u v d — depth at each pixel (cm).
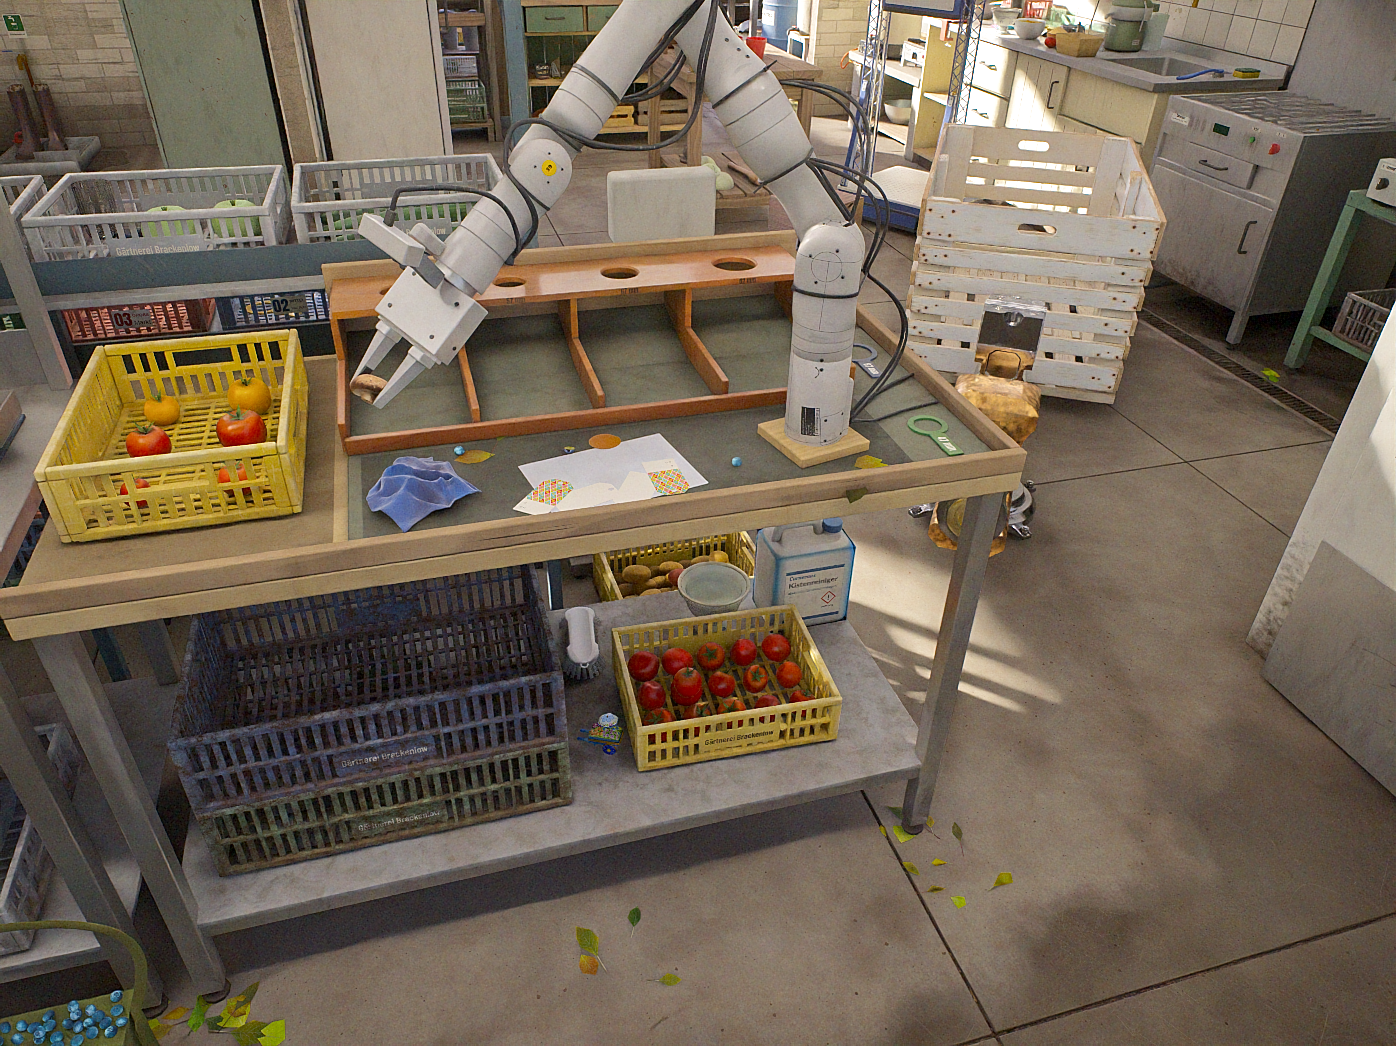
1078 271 324.4
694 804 181.7
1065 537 294.1
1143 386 380.7
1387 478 203.8
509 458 151.0
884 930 184.9
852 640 220.8
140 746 190.6
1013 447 151.8
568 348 181.3
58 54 612.0
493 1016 169.7
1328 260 367.7
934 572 278.3
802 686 206.2
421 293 123.9
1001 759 220.7
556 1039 166.6
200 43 409.7
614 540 137.7
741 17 972.3
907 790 199.3
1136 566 282.7
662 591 258.3
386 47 454.8
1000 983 176.6
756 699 204.7
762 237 192.2
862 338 191.7
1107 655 250.6
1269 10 451.5
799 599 218.2
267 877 167.0
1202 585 275.9
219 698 177.4
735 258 188.6
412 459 145.1
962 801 210.6
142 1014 148.8
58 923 129.8
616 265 182.5
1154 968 179.6
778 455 153.5
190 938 160.1
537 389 170.6
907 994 174.5
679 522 139.2
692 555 277.2
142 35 402.6
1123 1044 168.0
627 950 180.4
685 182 217.2
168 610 124.0
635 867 195.2
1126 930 185.9
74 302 170.4
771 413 165.0
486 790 172.2
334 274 173.3
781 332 190.3
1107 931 185.7
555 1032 167.6
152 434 143.7
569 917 185.8
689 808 181.0
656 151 568.5
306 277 181.5
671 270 180.9
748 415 164.3
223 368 161.6
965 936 184.2
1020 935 184.6
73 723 131.5
